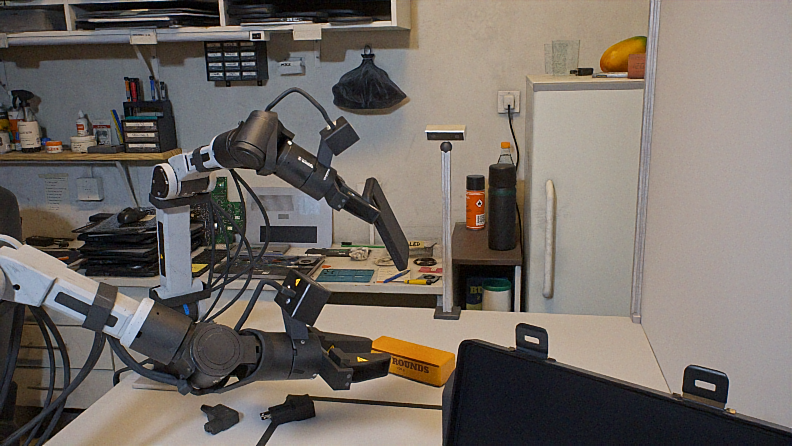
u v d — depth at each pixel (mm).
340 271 2253
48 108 2632
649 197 1494
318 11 2237
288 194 2565
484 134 2412
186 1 2170
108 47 2538
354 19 2011
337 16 2207
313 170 1045
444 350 1450
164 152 2478
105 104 2594
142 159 2461
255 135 1006
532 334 659
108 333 748
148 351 754
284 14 2080
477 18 2321
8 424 1973
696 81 1112
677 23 1259
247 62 2371
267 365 794
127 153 2476
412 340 1504
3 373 816
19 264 706
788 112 727
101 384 2378
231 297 2223
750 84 849
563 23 2285
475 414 704
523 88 2355
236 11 2072
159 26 2123
